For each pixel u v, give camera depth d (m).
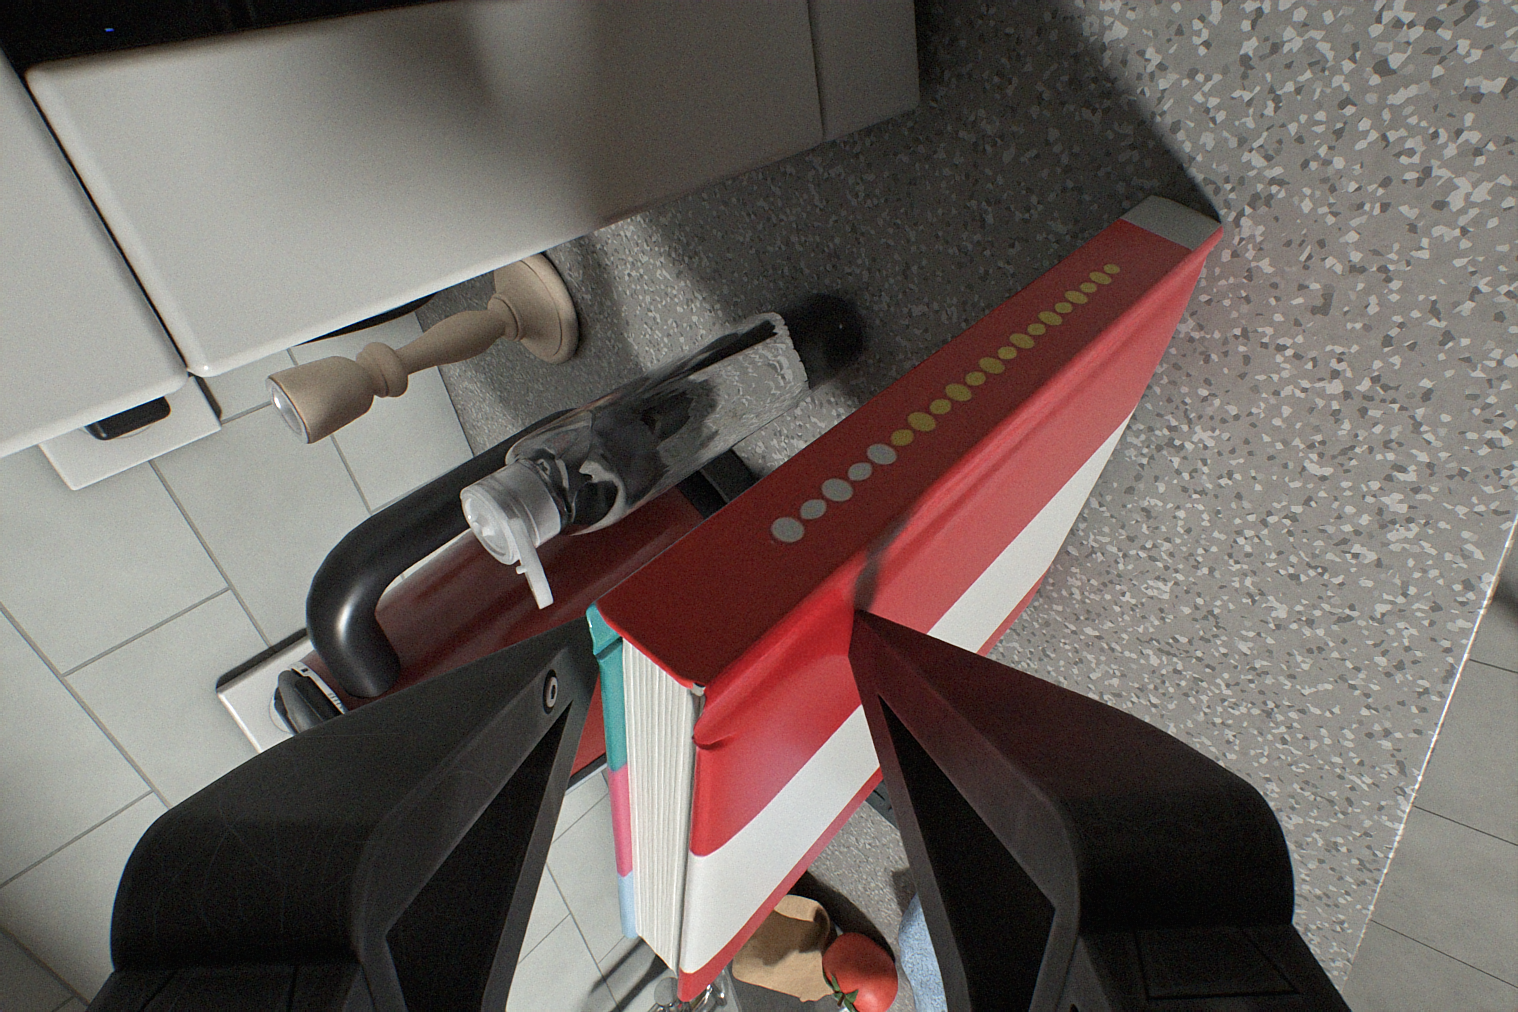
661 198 0.188
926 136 0.272
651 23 0.175
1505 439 0.210
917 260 0.298
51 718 0.496
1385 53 0.188
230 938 0.065
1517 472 0.211
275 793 0.074
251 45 0.125
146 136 0.118
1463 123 0.186
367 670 0.326
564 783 0.124
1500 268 0.194
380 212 0.144
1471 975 1.356
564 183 0.169
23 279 0.112
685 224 0.368
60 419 0.119
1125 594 0.311
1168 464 0.273
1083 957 0.069
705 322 0.392
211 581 0.542
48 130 0.111
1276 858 0.071
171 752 0.550
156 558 0.516
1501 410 0.207
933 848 0.110
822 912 0.643
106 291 0.119
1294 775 0.301
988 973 0.098
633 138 0.178
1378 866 0.297
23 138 0.109
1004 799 0.083
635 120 0.177
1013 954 0.100
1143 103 0.225
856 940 0.603
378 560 0.303
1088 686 0.347
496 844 0.108
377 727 0.089
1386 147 0.196
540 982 0.868
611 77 0.171
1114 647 0.327
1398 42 0.186
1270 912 0.071
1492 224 0.191
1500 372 0.203
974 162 0.265
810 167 0.308
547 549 0.388
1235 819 0.072
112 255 0.119
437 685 0.103
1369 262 0.210
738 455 0.427
